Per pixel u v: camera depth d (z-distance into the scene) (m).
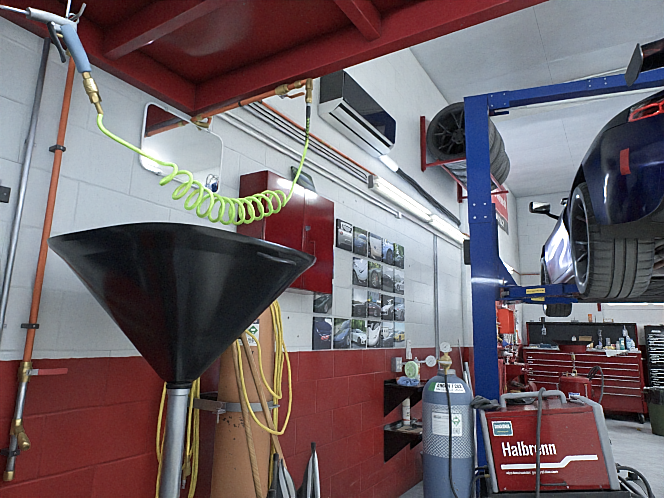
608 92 3.974
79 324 1.588
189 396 1.920
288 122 2.763
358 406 3.205
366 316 3.381
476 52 4.745
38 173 1.514
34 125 1.492
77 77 1.655
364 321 3.348
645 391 6.528
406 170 4.364
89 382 1.602
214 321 1.260
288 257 1.322
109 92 1.760
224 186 2.251
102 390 1.639
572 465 1.770
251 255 1.210
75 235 1.172
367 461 3.251
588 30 4.362
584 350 6.535
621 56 4.745
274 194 1.442
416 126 4.706
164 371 1.301
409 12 1.507
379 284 3.614
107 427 1.644
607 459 1.737
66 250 1.235
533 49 4.670
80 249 1.198
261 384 1.847
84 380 1.587
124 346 1.726
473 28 4.378
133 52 1.797
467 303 5.575
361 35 1.600
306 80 1.728
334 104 2.995
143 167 1.850
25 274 1.455
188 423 1.827
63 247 1.233
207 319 1.236
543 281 5.182
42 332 1.484
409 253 4.255
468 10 1.391
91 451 1.588
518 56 4.793
